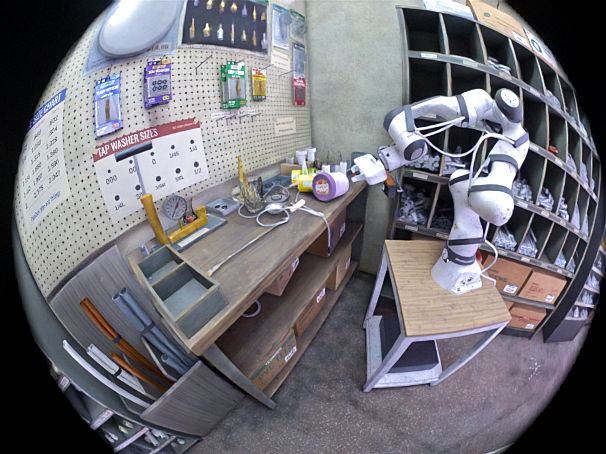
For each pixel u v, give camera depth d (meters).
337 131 1.236
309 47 0.998
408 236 1.306
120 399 0.249
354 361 1.001
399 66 0.825
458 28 0.411
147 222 0.550
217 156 0.732
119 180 0.411
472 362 0.794
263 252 0.500
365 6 0.663
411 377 0.742
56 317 0.161
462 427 0.420
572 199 0.316
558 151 0.338
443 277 0.573
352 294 1.474
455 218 0.514
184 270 0.378
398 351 0.505
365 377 0.901
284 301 0.809
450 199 1.033
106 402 0.147
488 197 0.371
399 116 0.557
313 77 1.111
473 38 0.396
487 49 0.435
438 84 0.758
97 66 0.161
